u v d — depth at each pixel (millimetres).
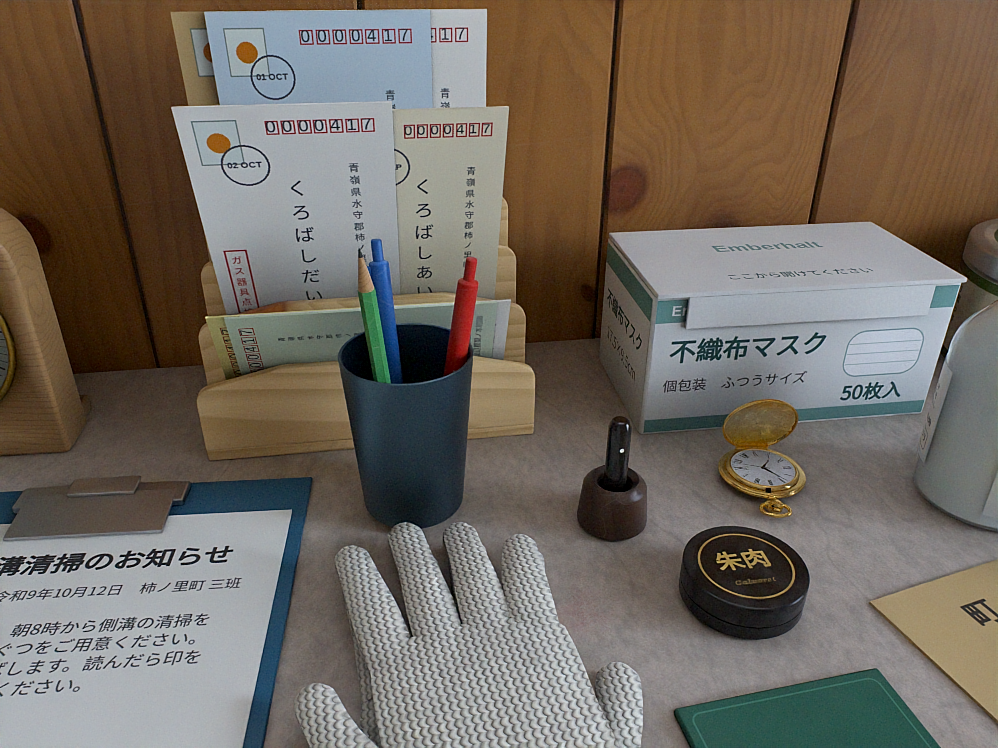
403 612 381
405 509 420
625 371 536
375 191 439
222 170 415
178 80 502
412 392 380
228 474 476
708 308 473
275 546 415
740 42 545
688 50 542
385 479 412
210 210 432
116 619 371
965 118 597
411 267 484
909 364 517
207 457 491
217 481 465
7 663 348
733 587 368
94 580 393
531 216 581
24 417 478
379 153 422
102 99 500
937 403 440
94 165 518
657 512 447
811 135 585
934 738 323
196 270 561
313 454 494
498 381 492
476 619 350
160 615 373
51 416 480
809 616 380
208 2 484
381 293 412
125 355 583
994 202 636
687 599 380
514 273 535
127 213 535
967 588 394
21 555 408
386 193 441
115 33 484
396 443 397
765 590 366
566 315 624
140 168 523
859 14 548
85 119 504
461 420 410
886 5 548
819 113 578
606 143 568
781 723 324
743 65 553
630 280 512
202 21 435
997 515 425
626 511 417
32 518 429
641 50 537
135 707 329
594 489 420
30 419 479
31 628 366
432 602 358
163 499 443
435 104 476
